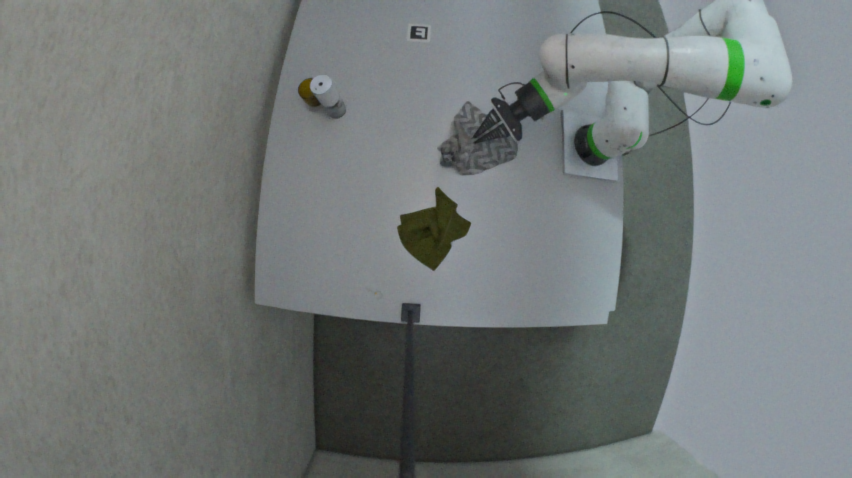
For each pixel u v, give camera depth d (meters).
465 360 1.625
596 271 0.843
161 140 0.459
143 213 0.432
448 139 0.854
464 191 0.852
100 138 0.307
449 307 0.839
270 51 0.833
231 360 0.758
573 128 0.848
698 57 0.295
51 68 0.183
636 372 1.615
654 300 1.637
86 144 0.280
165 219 0.499
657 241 1.653
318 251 0.845
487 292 0.841
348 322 1.633
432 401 1.613
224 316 0.738
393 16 0.876
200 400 0.577
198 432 0.538
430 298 0.840
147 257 0.447
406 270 0.843
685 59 0.313
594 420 1.601
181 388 0.512
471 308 0.839
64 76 0.209
